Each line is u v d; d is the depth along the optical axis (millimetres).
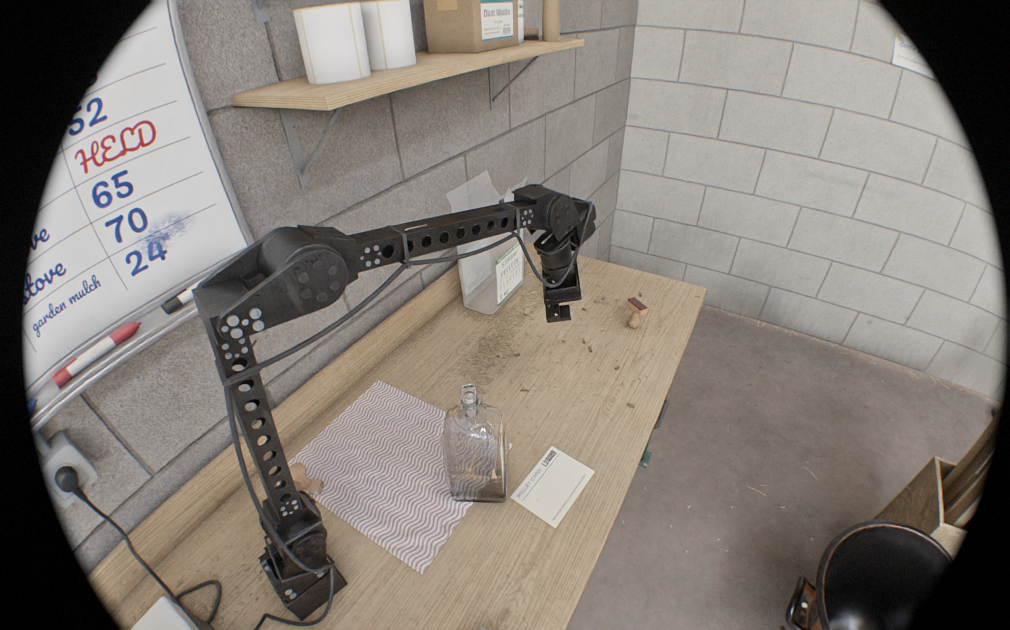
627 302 1122
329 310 930
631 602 1397
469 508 766
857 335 2279
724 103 1998
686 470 1789
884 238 1939
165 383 654
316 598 616
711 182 2253
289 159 733
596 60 1722
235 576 662
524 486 796
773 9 1657
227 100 602
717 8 1770
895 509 1313
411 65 696
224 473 753
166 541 672
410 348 1103
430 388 994
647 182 2436
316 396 909
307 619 617
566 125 1671
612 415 922
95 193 452
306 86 590
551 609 632
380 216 974
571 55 1520
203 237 601
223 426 777
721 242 2412
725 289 2562
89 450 560
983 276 1727
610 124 2102
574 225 704
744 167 2121
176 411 684
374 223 965
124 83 434
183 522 697
